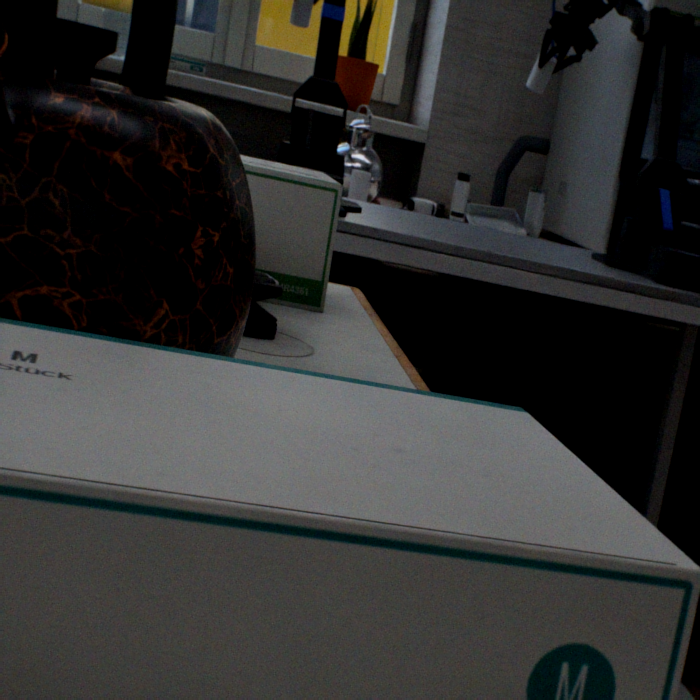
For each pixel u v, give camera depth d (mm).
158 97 510
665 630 260
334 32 2092
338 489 257
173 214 425
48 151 404
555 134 3065
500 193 3095
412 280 2494
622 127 2585
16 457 232
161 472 242
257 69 3339
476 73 3126
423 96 3264
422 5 3390
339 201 865
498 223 2609
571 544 256
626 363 2591
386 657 247
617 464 2632
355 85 3152
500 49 3123
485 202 3193
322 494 251
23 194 400
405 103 3435
